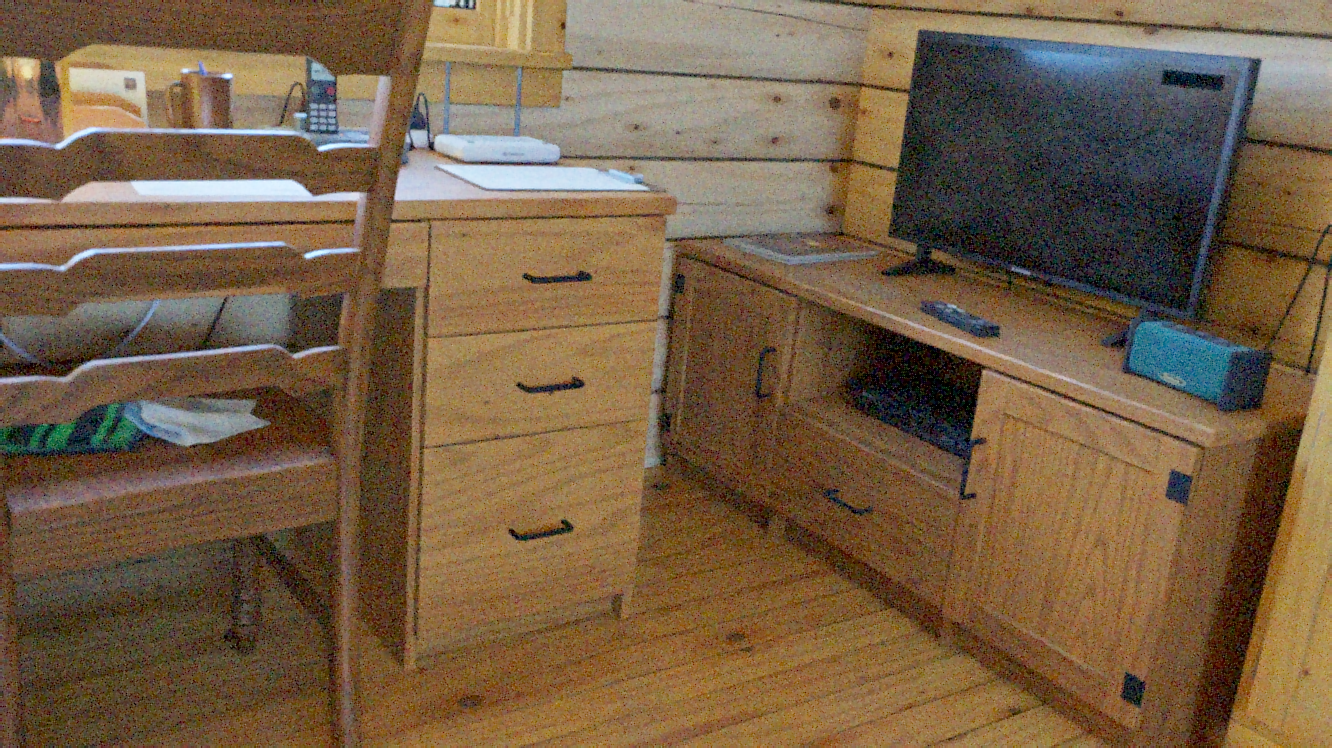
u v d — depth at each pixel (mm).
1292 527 1700
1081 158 2167
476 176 1895
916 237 2515
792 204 2844
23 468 1357
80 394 1249
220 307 2169
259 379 1359
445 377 1767
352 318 1408
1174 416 1699
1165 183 2036
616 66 2497
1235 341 2161
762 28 2653
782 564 2400
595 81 2473
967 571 2034
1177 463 1692
